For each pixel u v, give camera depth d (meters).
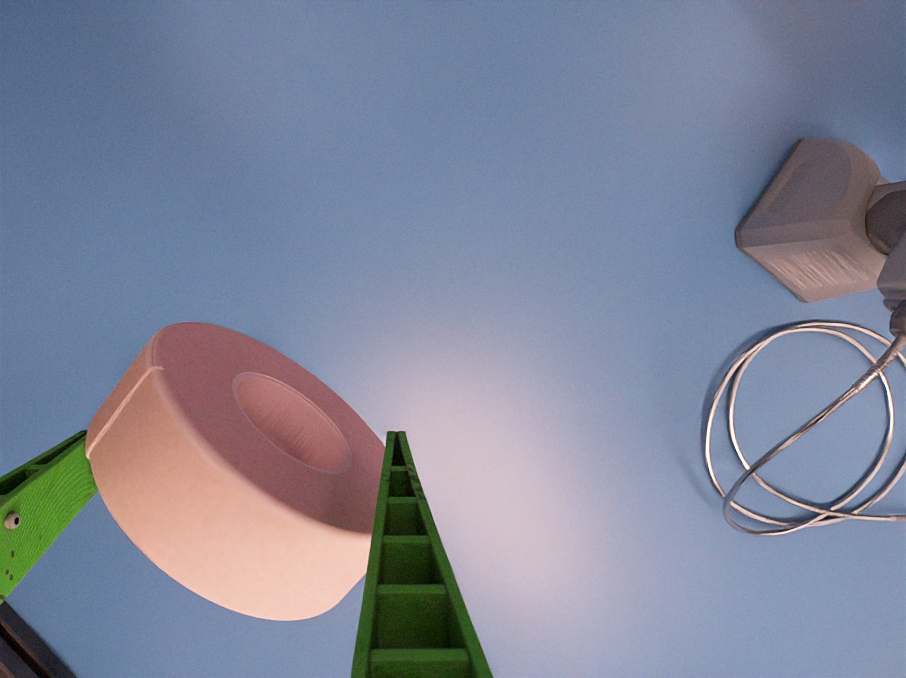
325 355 0.411
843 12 0.425
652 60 0.414
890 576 0.479
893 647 0.486
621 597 0.454
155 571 0.413
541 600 0.447
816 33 0.425
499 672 0.449
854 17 0.426
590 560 0.448
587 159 0.416
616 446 0.440
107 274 0.390
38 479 0.117
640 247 0.427
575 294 0.425
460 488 0.431
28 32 0.369
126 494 0.116
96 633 0.413
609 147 0.417
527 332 0.424
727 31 0.417
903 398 0.463
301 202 0.398
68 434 0.397
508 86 0.405
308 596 0.125
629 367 0.435
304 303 0.405
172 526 0.113
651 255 0.428
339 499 0.129
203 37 0.381
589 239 0.422
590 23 0.407
